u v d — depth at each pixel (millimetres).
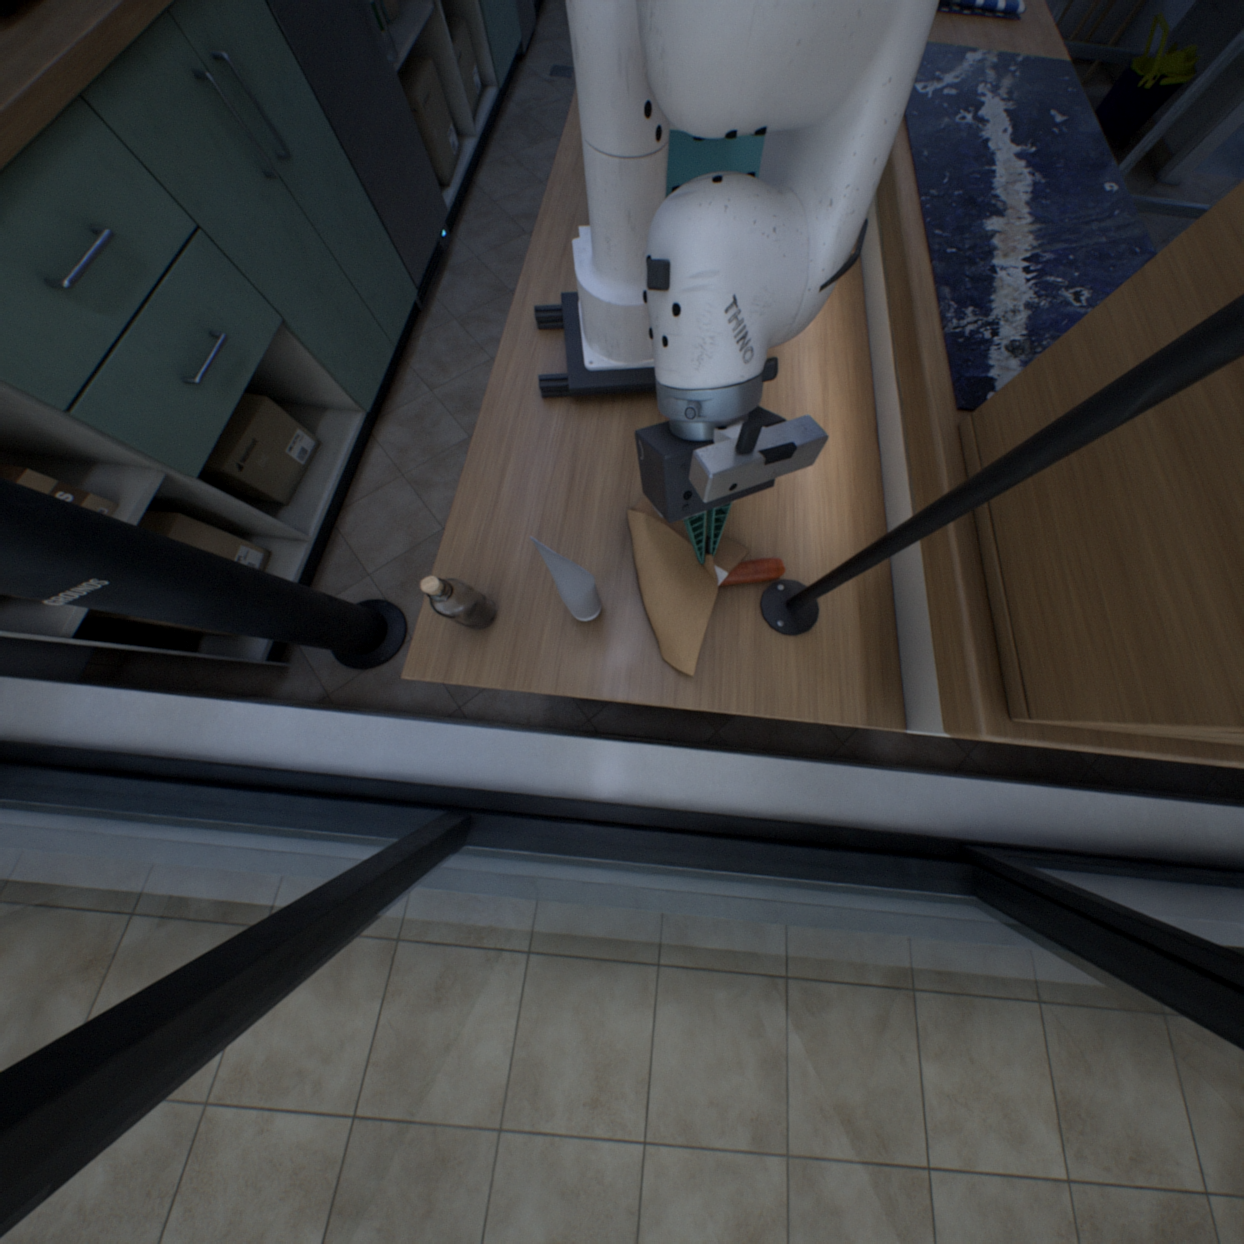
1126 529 181
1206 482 156
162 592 653
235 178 910
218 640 1126
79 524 551
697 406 223
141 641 1115
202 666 1204
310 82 1063
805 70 133
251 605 799
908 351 336
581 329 464
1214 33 2107
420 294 1666
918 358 321
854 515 439
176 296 827
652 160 300
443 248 1790
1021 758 1239
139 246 763
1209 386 159
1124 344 190
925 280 342
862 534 432
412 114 1570
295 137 1036
